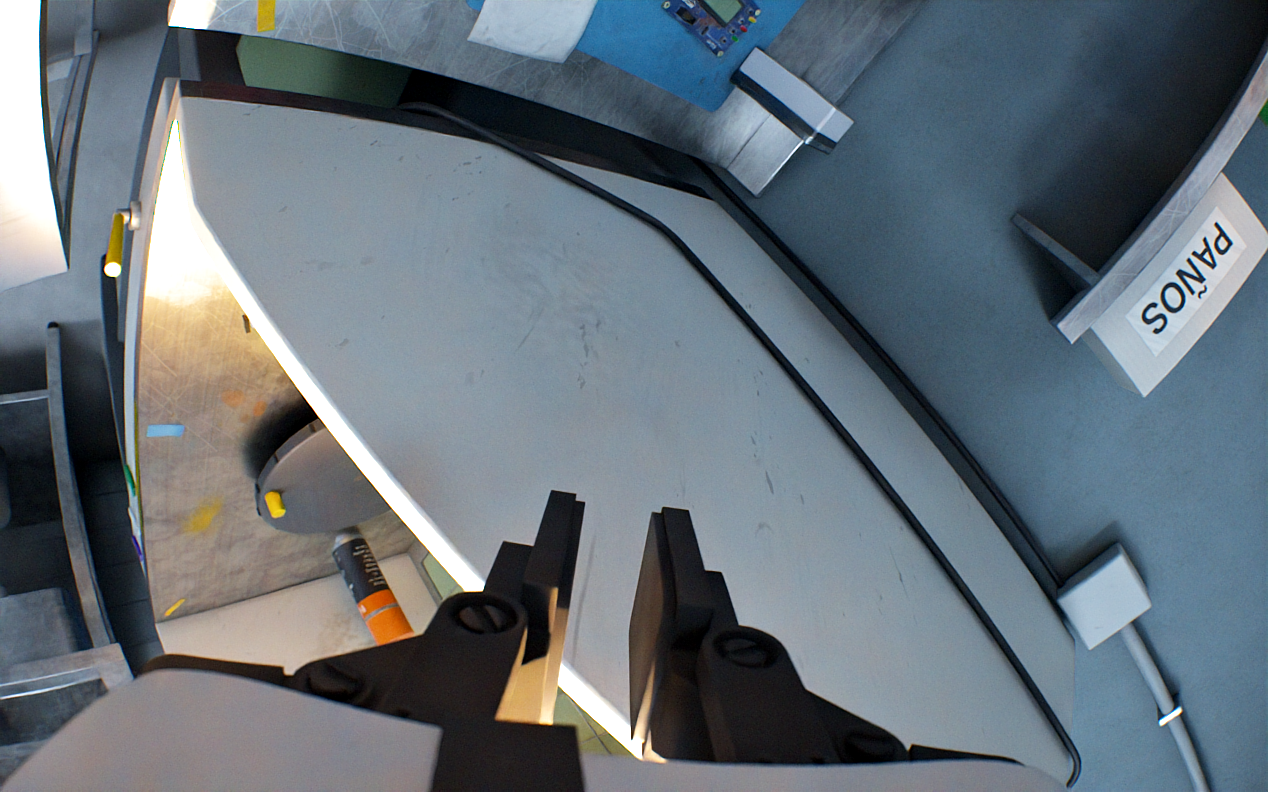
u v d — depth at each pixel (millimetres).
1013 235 570
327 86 812
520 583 95
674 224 603
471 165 431
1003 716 333
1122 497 509
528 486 250
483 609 78
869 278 684
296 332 229
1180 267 337
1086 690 526
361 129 375
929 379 650
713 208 742
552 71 479
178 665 56
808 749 56
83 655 696
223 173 263
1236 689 375
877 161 658
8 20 226
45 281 970
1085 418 536
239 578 807
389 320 268
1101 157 489
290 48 717
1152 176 452
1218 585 419
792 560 322
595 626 219
